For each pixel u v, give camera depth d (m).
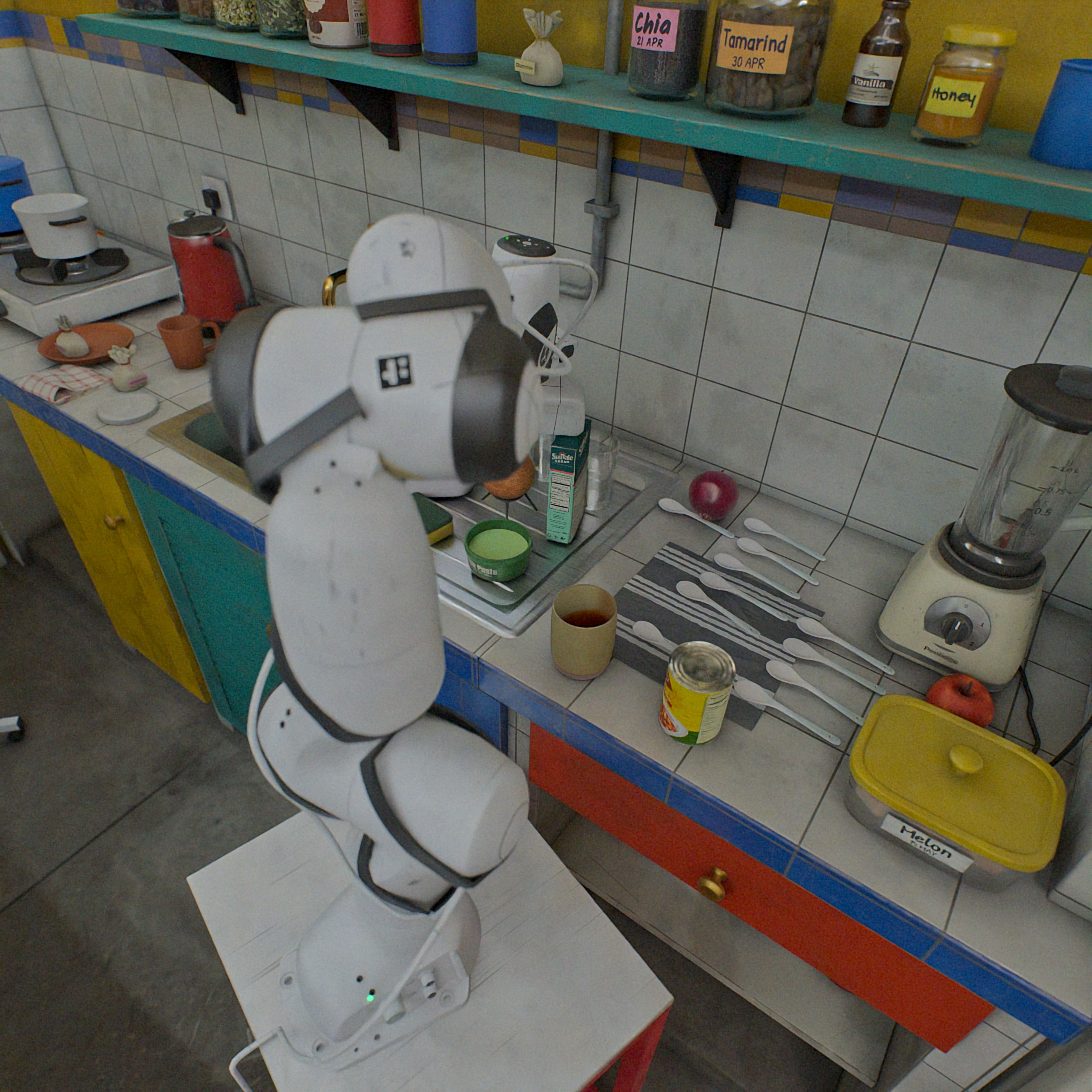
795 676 0.974
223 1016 1.443
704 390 1.264
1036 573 0.921
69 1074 1.363
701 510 1.206
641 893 1.247
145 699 2.006
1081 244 0.871
